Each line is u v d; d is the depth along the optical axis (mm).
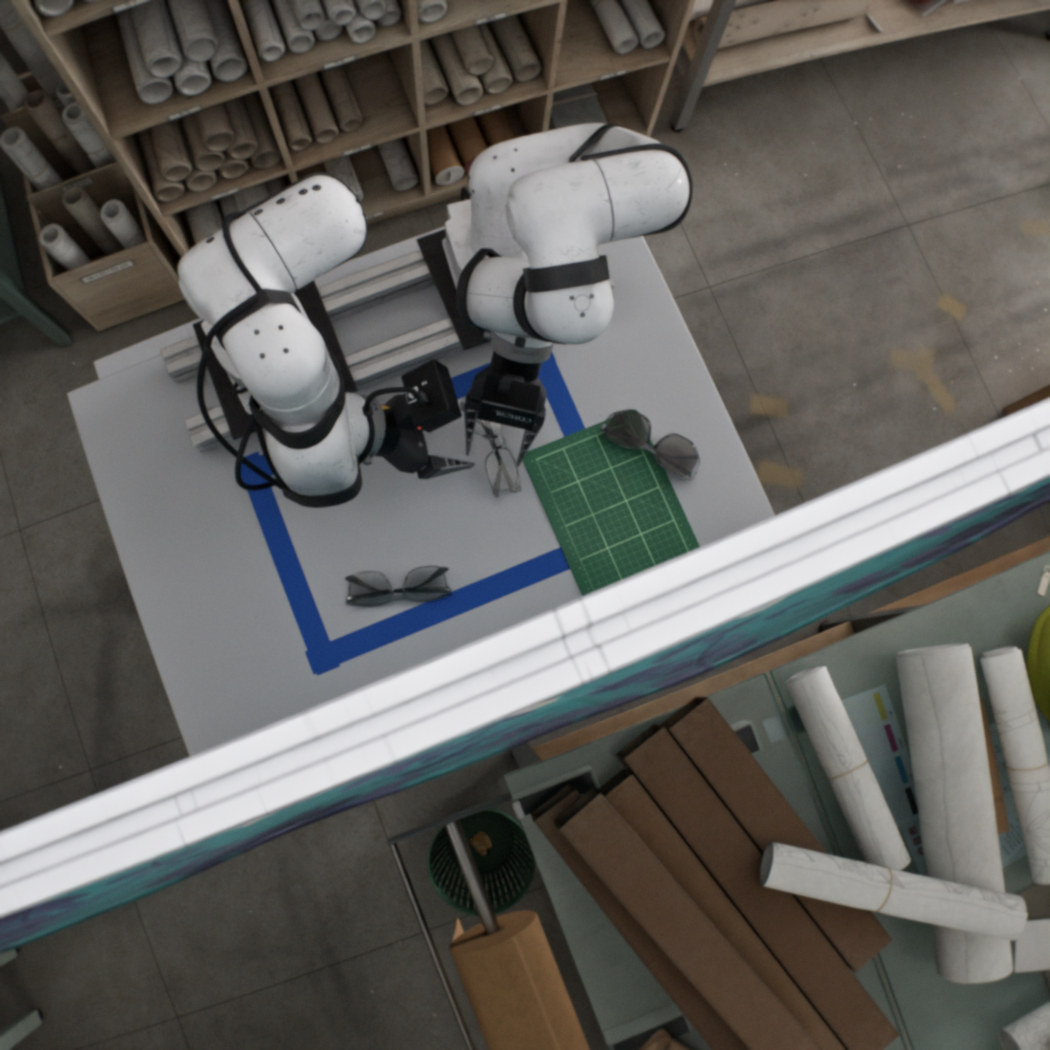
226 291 722
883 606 2113
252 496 1202
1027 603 1355
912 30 2159
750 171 2281
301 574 1189
